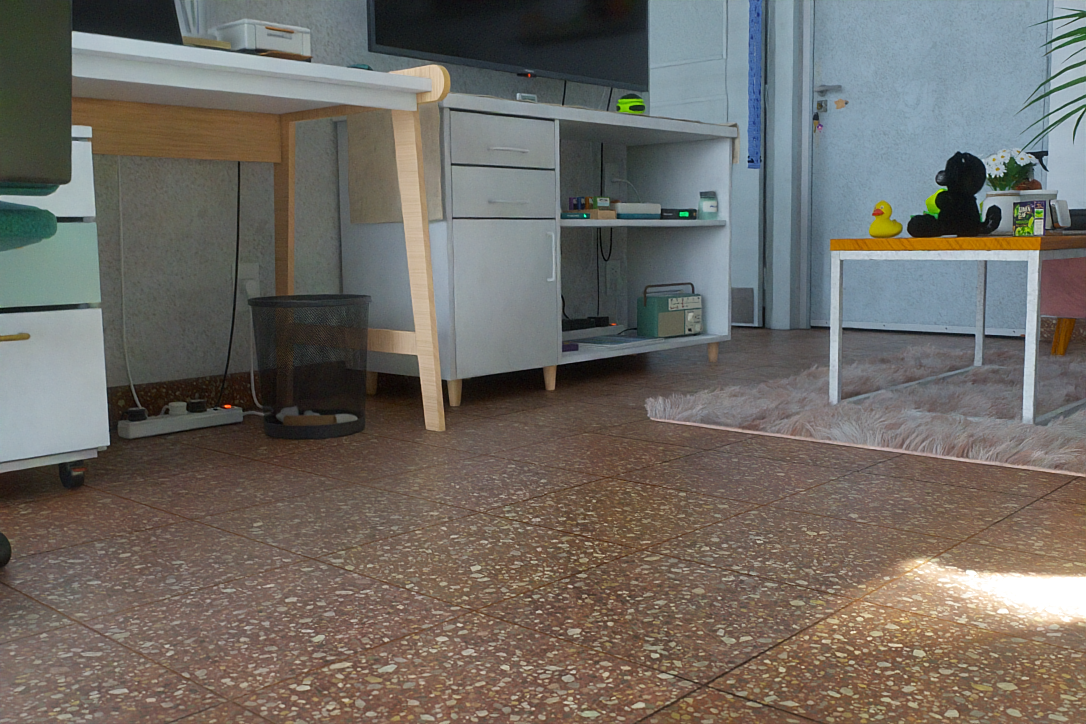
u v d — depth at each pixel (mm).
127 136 2316
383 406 2660
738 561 1358
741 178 4675
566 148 3496
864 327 4484
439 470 1917
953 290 4221
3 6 1113
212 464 1996
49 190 1231
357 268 2799
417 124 2275
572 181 3528
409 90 2207
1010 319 4084
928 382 2780
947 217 2308
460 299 2601
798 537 1462
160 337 2499
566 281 3539
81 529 1555
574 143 3523
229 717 934
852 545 1421
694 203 3526
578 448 2098
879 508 1609
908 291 4345
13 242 1231
